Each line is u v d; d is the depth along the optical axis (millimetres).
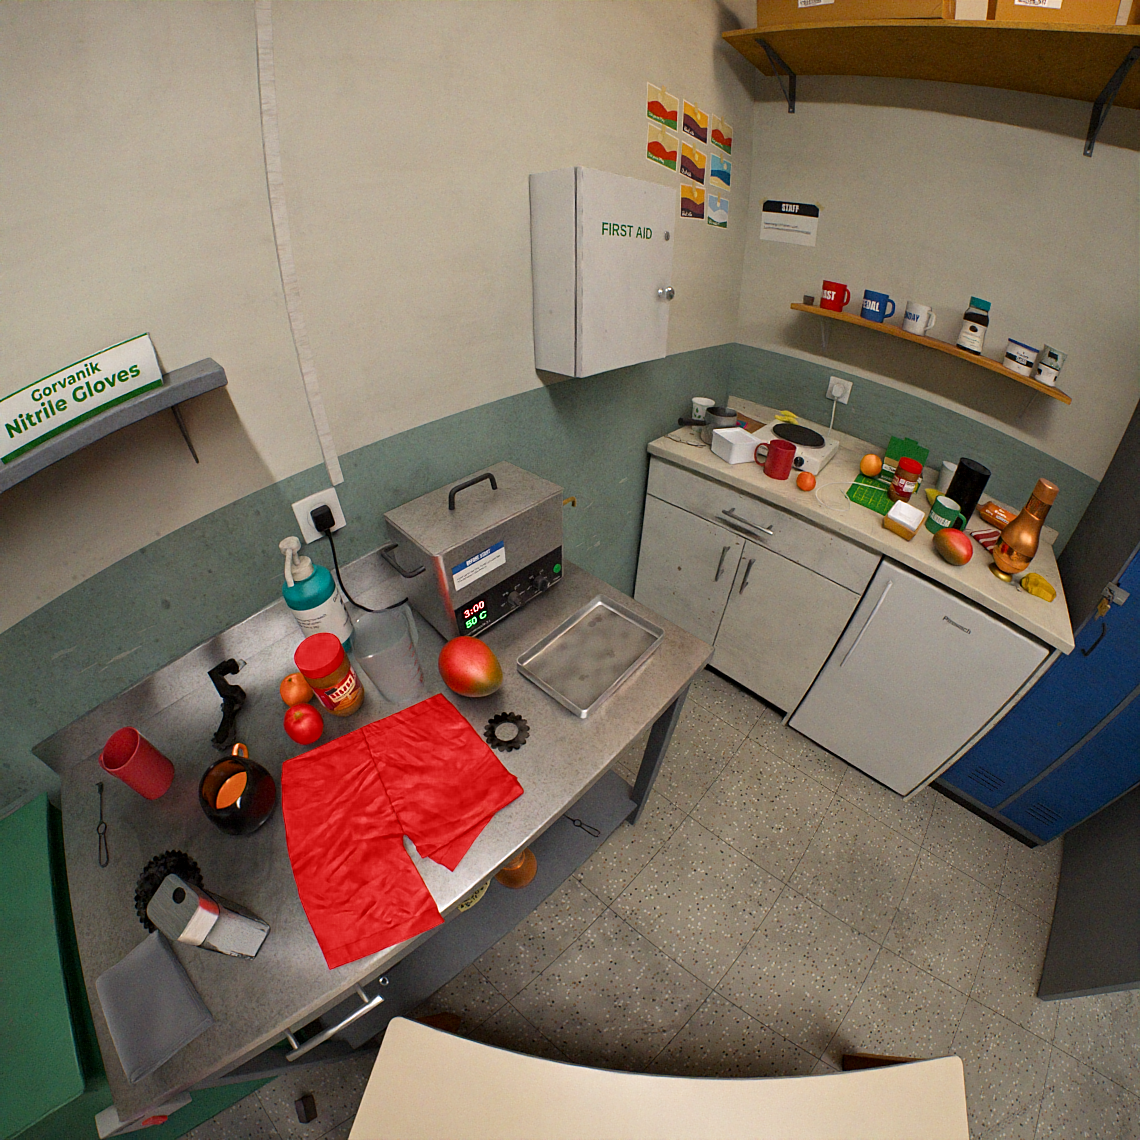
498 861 476
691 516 1420
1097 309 589
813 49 638
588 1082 478
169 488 516
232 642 681
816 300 1253
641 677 702
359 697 638
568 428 1118
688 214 1040
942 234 839
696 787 1375
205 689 653
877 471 1194
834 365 1325
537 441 1060
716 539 1387
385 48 381
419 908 421
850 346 1250
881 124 760
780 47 676
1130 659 587
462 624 717
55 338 305
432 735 615
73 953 264
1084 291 596
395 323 674
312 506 710
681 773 1420
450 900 434
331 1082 607
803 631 1285
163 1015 242
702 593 1537
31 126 156
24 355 280
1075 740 753
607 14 533
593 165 760
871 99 727
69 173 218
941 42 408
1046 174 512
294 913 395
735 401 1668
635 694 677
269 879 423
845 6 456
